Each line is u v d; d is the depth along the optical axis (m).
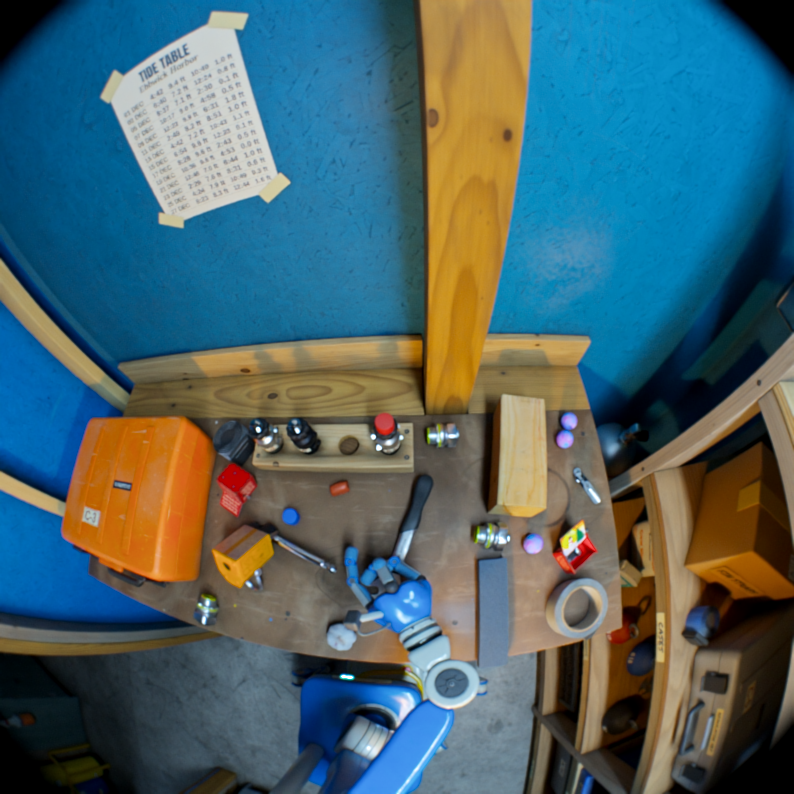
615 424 0.861
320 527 0.555
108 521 0.429
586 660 0.608
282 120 0.279
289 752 0.776
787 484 0.167
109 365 0.736
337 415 0.673
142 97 0.188
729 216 0.272
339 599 0.485
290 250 0.470
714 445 0.677
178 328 0.619
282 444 0.604
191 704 0.869
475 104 0.178
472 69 0.150
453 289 0.371
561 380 0.672
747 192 0.211
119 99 0.174
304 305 0.583
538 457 0.497
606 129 0.247
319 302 0.577
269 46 0.184
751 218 0.246
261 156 0.320
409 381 0.701
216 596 0.486
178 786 0.485
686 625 0.326
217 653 1.052
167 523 0.443
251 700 0.929
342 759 0.313
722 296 0.434
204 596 0.466
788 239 0.219
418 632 0.342
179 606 0.469
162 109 0.217
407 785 0.172
